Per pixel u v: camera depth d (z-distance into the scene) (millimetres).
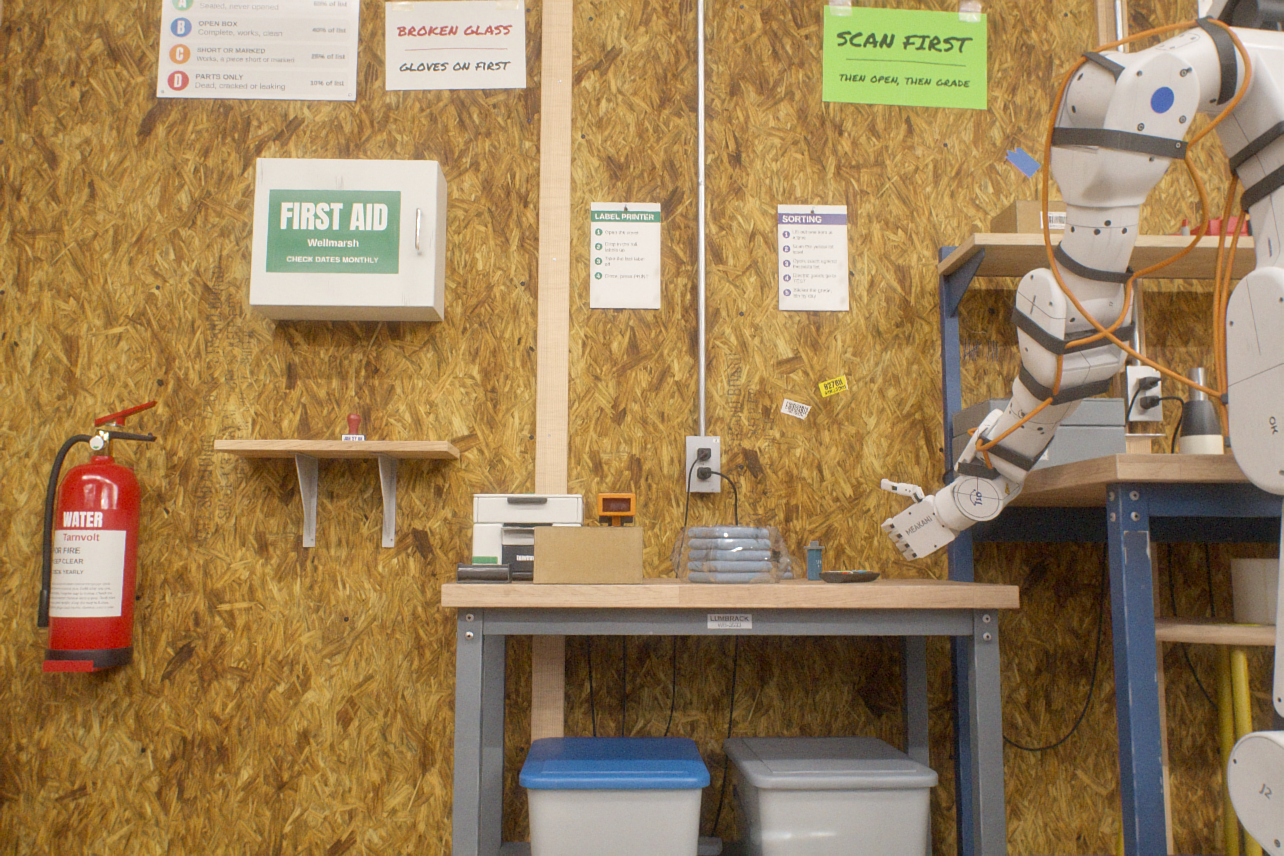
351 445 2046
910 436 2255
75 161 2272
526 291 2268
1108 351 1454
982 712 1697
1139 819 1391
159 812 2116
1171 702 2204
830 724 2177
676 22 2352
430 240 2136
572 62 2333
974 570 2225
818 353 2271
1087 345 1409
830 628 1711
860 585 1678
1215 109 1319
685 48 2345
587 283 2274
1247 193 1339
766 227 2301
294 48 2314
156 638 2157
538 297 2249
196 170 2277
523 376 2245
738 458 2238
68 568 2004
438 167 2171
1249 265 2126
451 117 2309
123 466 2093
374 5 2335
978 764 1689
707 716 2171
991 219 2166
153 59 2304
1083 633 2216
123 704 2139
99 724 2133
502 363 2247
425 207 2144
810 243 2296
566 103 2301
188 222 2263
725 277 2285
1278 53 1284
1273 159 1296
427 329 2251
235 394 2222
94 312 2233
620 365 2254
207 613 2166
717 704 2175
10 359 2216
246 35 2314
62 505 2029
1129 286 1383
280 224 2131
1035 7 2382
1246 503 1452
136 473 2195
